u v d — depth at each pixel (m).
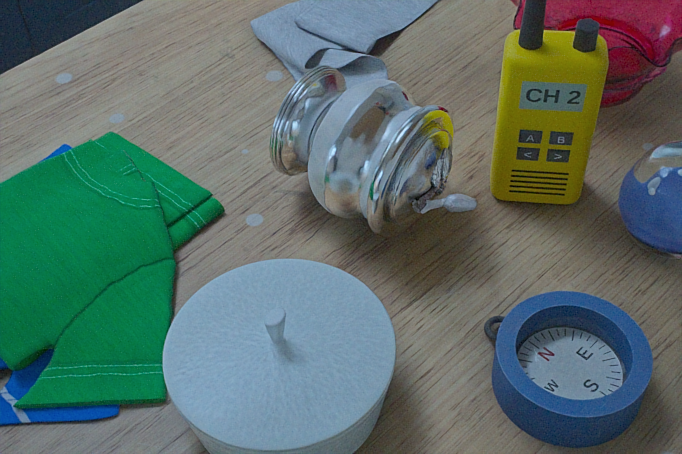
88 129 0.668
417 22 0.743
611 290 0.549
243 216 0.603
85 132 0.666
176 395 0.459
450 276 0.561
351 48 0.712
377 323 0.484
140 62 0.721
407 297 0.551
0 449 0.492
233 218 0.602
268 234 0.591
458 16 0.746
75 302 0.536
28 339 0.518
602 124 0.650
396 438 0.487
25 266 0.546
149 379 0.513
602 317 0.501
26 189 0.589
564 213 0.593
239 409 0.450
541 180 0.581
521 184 0.585
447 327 0.535
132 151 0.637
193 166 0.637
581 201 0.600
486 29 0.733
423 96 0.679
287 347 0.471
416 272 0.564
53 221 0.570
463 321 0.538
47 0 1.859
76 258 0.551
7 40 1.841
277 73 0.705
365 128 0.533
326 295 0.496
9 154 0.653
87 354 0.520
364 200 0.543
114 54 0.730
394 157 0.521
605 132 0.644
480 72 0.696
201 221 0.593
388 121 0.537
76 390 0.508
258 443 0.439
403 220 0.555
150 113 0.678
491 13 0.747
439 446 0.483
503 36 0.726
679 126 0.646
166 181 0.614
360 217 0.598
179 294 0.560
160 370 0.517
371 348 0.472
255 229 0.594
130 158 0.626
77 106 0.687
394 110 0.542
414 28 0.738
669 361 0.513
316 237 0.587
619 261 0.564
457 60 0.707
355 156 0.534
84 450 0.489
